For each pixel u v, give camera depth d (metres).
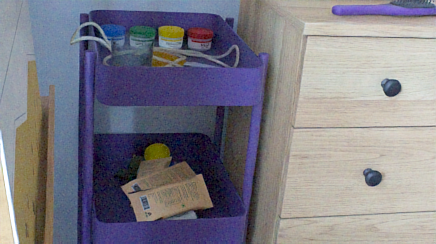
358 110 1.165
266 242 1.297
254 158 1.256
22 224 0.496
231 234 1.238
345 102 1.152
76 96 1.506
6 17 0.528
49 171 0.679
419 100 1.186
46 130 0.815
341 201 1.235
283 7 1.165
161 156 1.513
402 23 1.120
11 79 0.520
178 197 1.319
